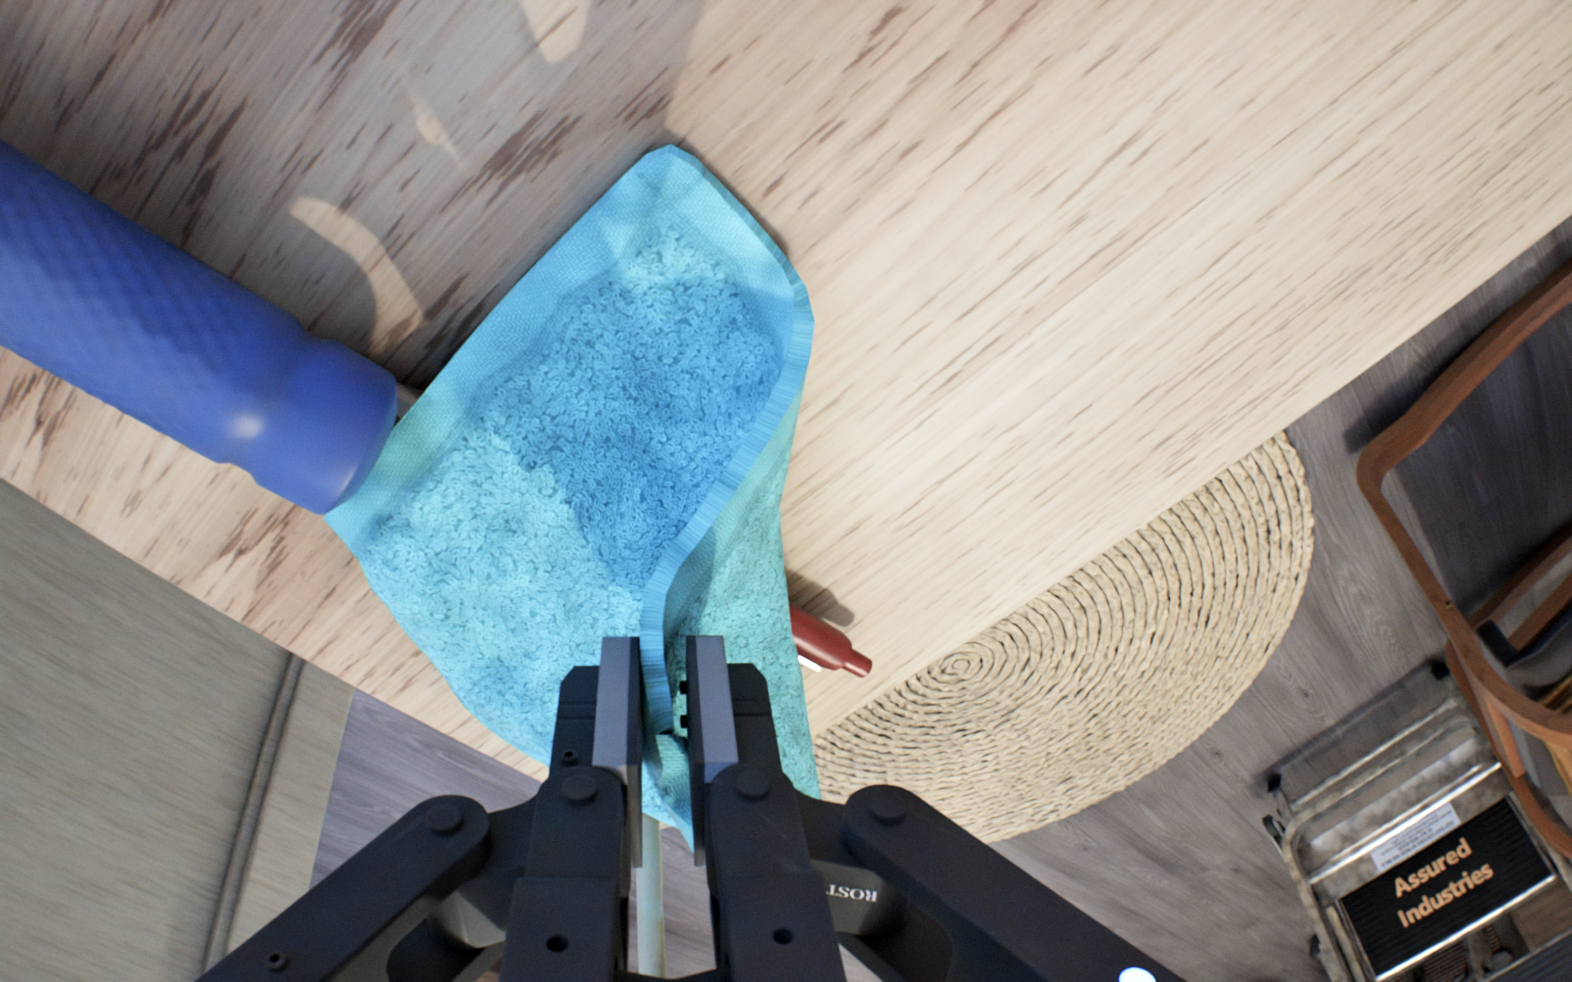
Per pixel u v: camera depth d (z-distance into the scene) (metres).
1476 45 0.157
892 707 1.492
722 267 0.172
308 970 0.096
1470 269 0.192
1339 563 1.413
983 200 0.173
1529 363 1.184
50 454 0.185
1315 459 1.258
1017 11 0.151
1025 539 0.232
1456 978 3.347
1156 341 0.198
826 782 1.611
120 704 0.896
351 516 0.185
